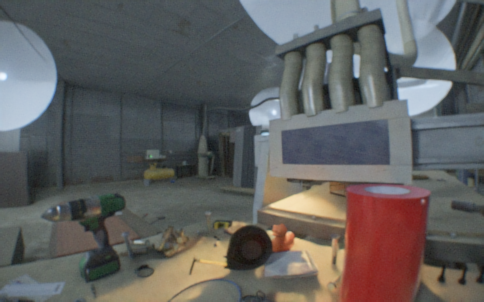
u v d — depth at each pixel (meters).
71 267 0.464
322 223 0.890
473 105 0.659
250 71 7.044
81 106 7.152
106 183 7.756
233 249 0.508
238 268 0.508
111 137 8.073
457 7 2.762
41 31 3.374
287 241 0.618
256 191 1.345
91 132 7.455
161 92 8.943
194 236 0.760
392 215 0.248
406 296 0.234
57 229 1.458
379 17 0.697
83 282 0.408
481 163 0.587
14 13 2.543
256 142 1.474
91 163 7.419
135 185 7.847
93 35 4.047
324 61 0.919
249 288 0.436
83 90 7.093
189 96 9.842
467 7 2.087
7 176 3.554
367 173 0.731
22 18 2.767
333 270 0.482
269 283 0.452
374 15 0.710
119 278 0.451
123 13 3.502
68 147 6.774
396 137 0.656
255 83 8.321
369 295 0.257
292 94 0.985
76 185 6.876
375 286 0.253
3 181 3.460
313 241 2.488
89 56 4.978
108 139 7.978
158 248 0.612
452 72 0.715
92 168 7.441
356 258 0.286
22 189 3.776
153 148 9.506
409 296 0.235
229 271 0.513
